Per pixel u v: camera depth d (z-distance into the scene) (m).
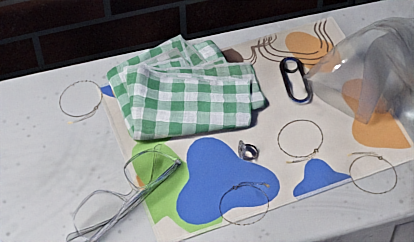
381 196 0.914
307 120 0.971
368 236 0.916
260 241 0.883
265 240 0.883
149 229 0.892
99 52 1.352
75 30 1.301
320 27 1.059
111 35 1.331
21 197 0.916
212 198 0.912
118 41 1.345
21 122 0.977
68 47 1.324
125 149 0.951
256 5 1.367
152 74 0.986
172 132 0.949
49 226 0.895
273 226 0.893
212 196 0.914
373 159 0.940
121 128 0.968
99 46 1.342
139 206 0.909
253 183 0.922
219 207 0.904
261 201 0.910
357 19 1.069
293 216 0.900
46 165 0.941
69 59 1.345
